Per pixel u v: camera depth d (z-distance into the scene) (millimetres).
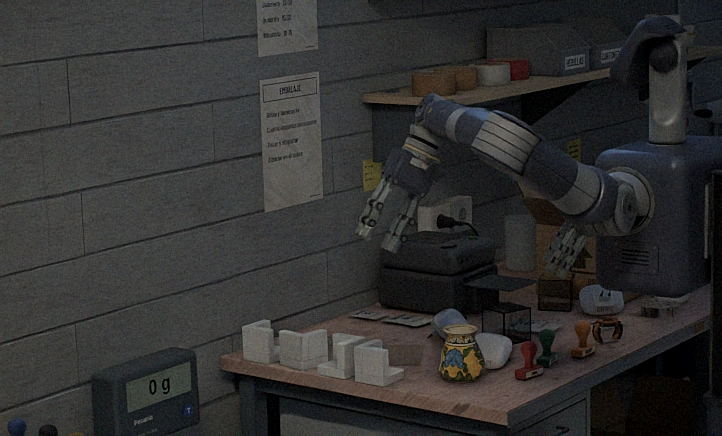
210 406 3604
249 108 3614
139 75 3334
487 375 3401
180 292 3496
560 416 3541
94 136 3251
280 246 3745
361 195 3971
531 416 3229
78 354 3273
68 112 3191
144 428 3291
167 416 3341
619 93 4954
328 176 3860
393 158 3001
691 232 3011
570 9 4677
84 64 3212
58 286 3213
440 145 3013
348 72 3885
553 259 3570
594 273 3979
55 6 3139
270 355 3530
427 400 3272
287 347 3496
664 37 3088
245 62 3588
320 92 3807
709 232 3063
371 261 4029
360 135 3946
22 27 3079
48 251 3183
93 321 3297
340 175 3898
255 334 3537
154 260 3420
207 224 3544
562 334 3705
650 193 3004
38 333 3189
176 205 3457
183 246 3487
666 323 3774
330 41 3820
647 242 3027
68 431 3271
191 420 3400
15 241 3114
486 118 2729
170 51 3399
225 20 3526
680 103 3084
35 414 3196
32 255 3151
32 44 3103
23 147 3108
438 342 3668
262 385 3588
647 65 3132
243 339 3561
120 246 3341
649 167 2999
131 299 3377
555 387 3303
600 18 4819
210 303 3572
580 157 4801
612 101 4924
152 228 3406
